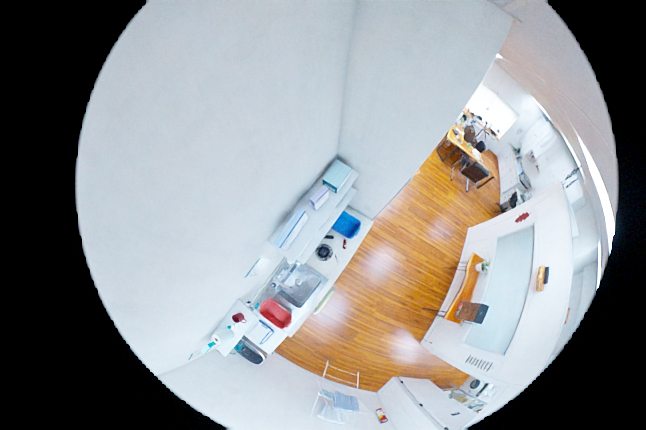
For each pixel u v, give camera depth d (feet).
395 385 3.419
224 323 2.401
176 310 0.851
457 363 2.433
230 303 2.639
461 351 2.936
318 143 2.951
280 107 1.583
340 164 3.886
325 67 1.744
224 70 0.745
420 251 8.672
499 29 0.487
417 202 10.280
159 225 0.696
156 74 0.260
